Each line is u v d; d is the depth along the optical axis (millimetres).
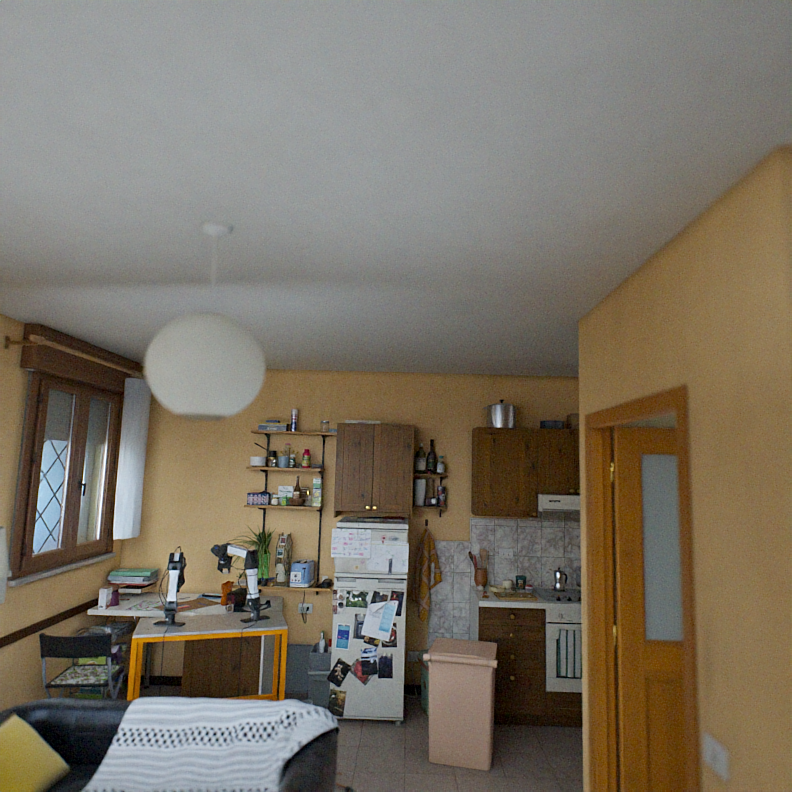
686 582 1858
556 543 4859
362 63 1209
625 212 1861
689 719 1816
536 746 3891
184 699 2865
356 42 1150
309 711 2766
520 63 1196
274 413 5047
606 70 1209
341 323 3408
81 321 3540
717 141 1453
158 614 4225
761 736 1469
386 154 1557
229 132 1474
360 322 3372
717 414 1719
